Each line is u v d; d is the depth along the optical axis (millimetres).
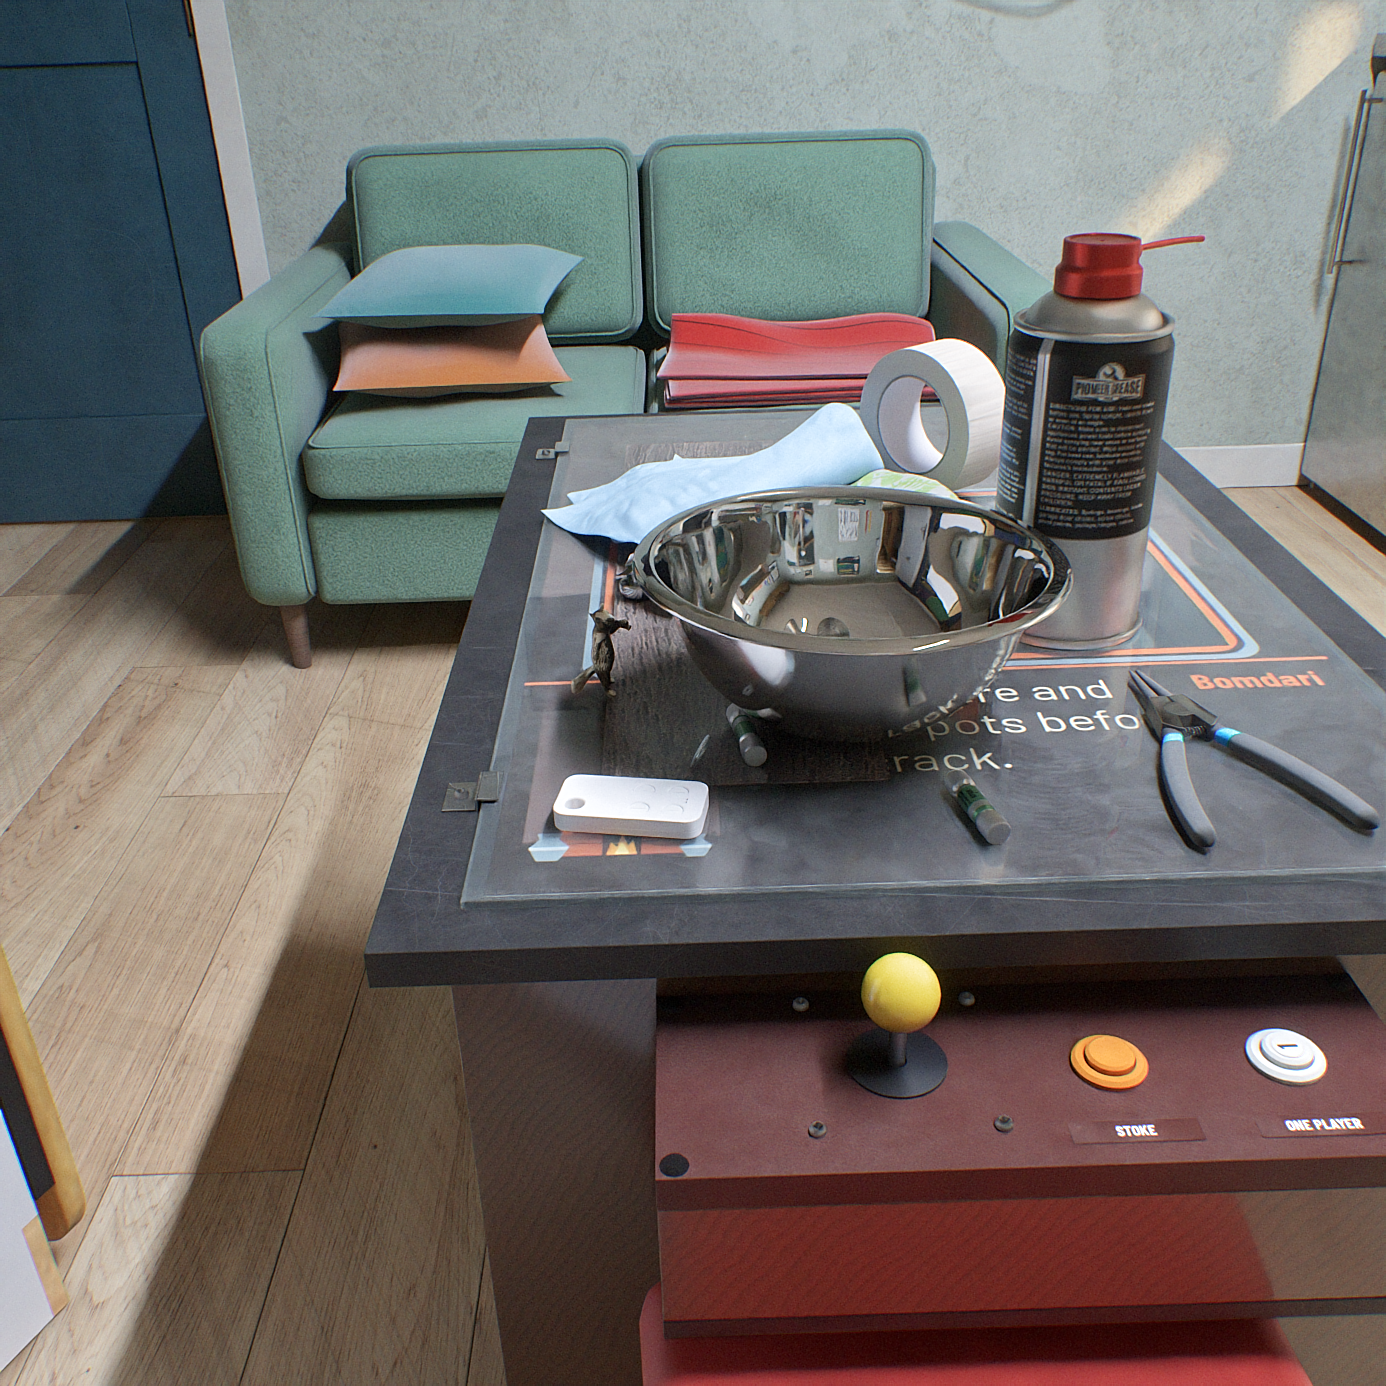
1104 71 2603
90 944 1650
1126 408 775
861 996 591
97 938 1661
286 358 2060
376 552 2168
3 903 1732
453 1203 1280
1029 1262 581
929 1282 586
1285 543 2692
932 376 1044
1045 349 775
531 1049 671
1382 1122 570
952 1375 616
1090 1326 636
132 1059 1468
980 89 2615
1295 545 2681
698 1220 566
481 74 2588
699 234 2441
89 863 1807
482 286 2104
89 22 2537
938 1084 596
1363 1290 593
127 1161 1338
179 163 2655
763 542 831
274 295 2180
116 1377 1127
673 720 777
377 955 605
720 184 2414
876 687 667
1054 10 2553
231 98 2588
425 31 2552
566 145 2421
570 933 613
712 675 716
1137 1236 575
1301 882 631
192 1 2510
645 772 726
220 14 2521
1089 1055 601
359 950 1624
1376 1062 602
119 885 1760
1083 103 2629
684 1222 566
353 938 1646
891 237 2443
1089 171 2688
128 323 2809
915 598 827
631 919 621
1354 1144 560
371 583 2193
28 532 2962
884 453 1113
